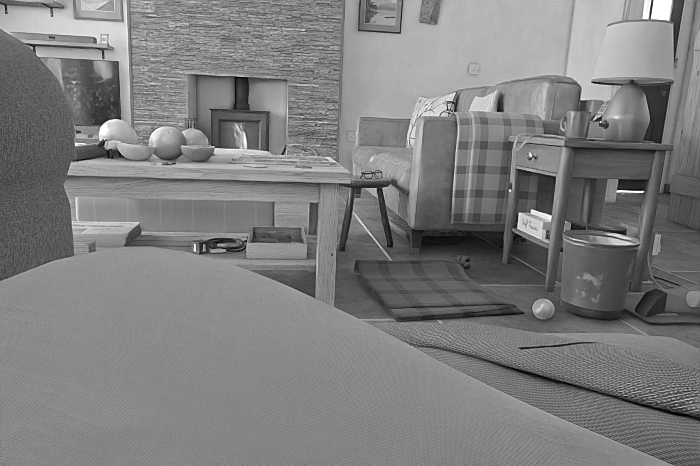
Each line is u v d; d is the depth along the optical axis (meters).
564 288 1.782
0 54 0.318
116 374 0.143
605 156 1.905
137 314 0.161
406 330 0.395
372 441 0.154
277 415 0.154
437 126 2.294
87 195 1.469
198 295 0.175
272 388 0.158
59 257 0.358
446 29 4.923
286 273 2.075
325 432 0.154
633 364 0.333
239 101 4.930
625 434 0.265
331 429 0.154
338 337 0.174
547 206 2.423
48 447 0.114
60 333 0.144
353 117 4.985
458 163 2.306
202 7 4.402
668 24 1.829
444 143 2.310
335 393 0.160
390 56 4.911
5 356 0.130
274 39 4.520
